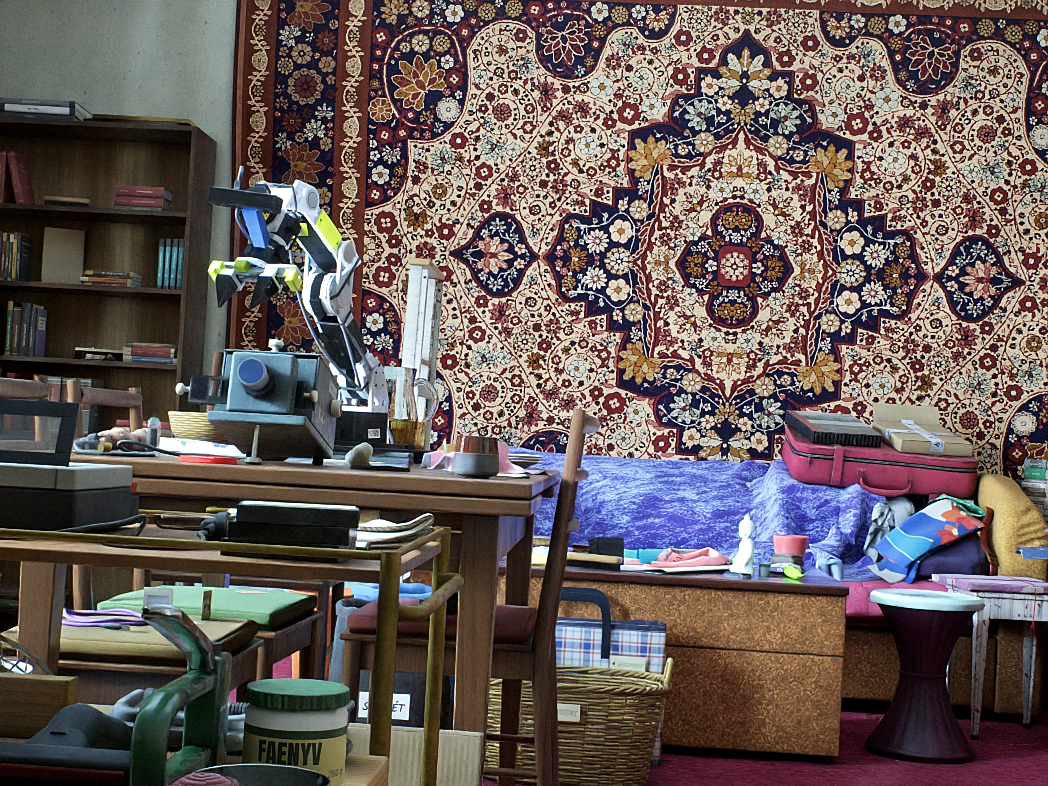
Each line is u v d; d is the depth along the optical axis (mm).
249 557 1423
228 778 984
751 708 4244
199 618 2752
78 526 1531
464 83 6147
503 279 6111
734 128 6076
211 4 6228
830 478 5478
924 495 5738
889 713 4485
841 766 4233
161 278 5921
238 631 2668
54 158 6221
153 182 6196
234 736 1210
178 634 1061
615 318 6082
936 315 6010
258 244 2695
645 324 6074
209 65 6221
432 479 2257
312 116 6175
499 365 6095
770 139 6064
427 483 2257
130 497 1692
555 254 6099
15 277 5969
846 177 6056
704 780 3951
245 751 1137
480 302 6118
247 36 6195
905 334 6018
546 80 6124
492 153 6133
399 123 6157
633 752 3769
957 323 6004
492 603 2295
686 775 4000
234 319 6170
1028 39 6025
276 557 1420
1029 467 5596
